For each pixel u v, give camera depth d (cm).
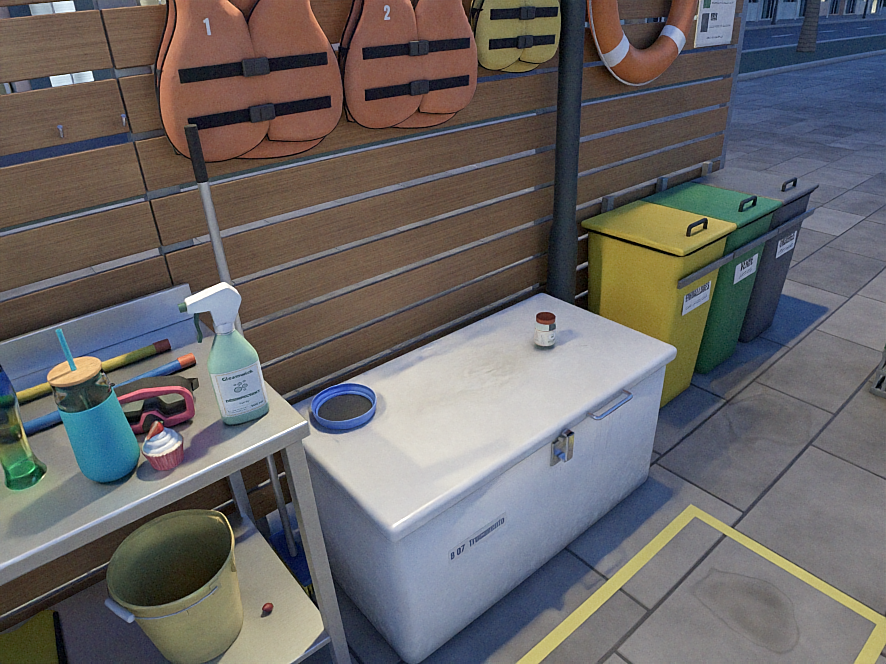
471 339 199.4
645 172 262.7
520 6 172.1
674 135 267.6
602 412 174.0
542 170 219.1
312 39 136.2
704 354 266.3
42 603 152.4
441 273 204.6
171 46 119.5
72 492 95.8
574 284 232.3
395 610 148.7
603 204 248.0
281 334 172.4
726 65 276.1
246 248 156.3
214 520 142.5
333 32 150.5
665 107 255.5
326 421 159.0
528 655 159.2
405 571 140.0
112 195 131.0
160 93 122.4
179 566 147.4
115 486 96.8
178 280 147.5
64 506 93.0
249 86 131.9
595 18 199.2
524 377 178.3
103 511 91.8
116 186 130.9
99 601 151.2
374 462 148.5
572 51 190.9
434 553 144.3
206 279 152.2
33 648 138.4
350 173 168.4
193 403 109.8
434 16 154.5
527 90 200.4
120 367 130.1
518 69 188.2
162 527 142.2
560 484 173.0
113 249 135.1
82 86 119.8
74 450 93.7
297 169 157.7
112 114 125.3
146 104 128.9
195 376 125.5
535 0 174.5
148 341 139.9
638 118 245.7
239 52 127.4
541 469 162.9
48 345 129.8
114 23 119.4
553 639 163.0
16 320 126.9
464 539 150.6
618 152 244.9
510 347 193.7
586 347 191.5
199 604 125.1
